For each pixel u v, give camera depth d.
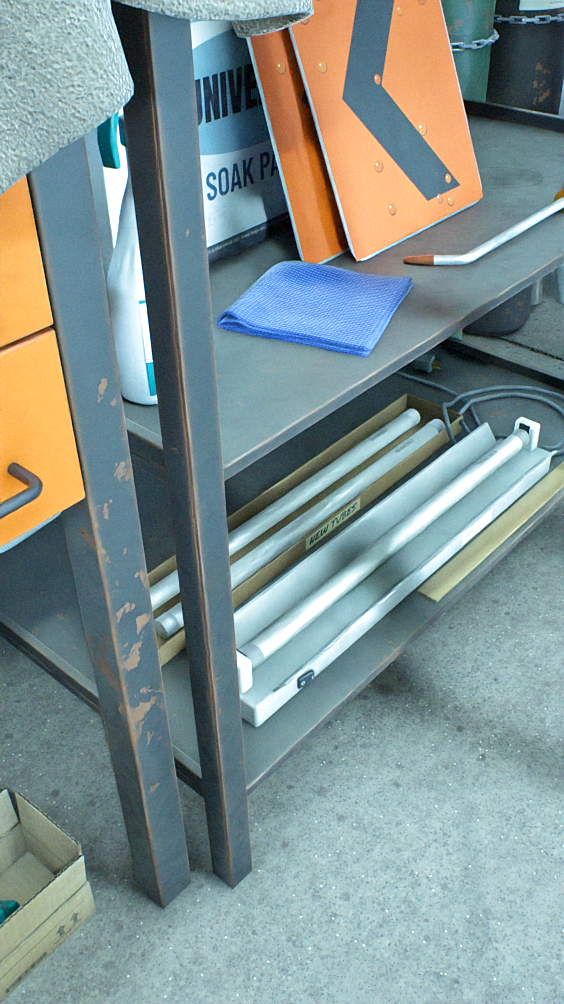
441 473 1.352
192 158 0.590
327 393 0.832
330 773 1.177
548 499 1.372
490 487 1.344
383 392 1.623
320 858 1.085
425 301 0.971
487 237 1.100
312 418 0.813
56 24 0.455
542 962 0.985
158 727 0.888
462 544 1.288
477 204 1.183
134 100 0.564
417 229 1.109
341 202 1.021
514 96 1.760
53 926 0.984
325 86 0.994
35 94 0.472
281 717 1.070
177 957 0.998
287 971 0.984
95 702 1.084
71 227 0.592
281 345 0.903
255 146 1.037
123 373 0.806
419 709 1.254
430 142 1.115
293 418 0.801
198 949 1.004
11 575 1.270
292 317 0.934
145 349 0.783
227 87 0.973
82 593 0.786
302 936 1.013
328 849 1.094
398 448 1.435
